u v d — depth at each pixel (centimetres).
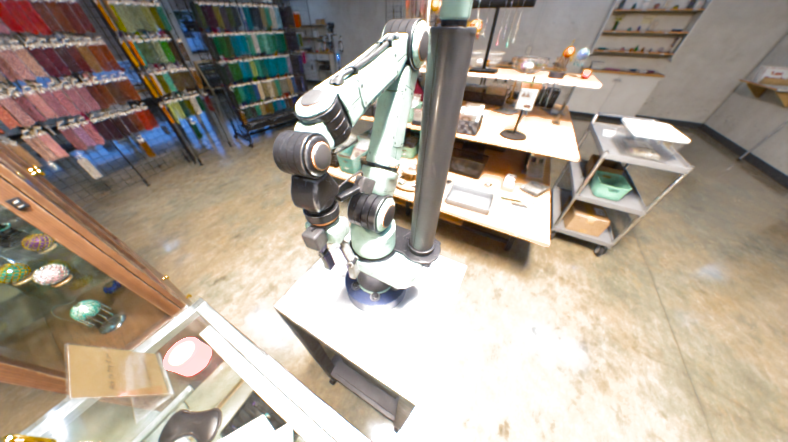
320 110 22.4
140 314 93.2
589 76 146.4
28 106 177.4
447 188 168.4
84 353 33.5
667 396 109.5
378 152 38.8
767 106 304.4
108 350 36.8
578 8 399.0
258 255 183.0
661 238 193.4
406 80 34.8
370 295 55.8
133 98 230.4
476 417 105.3
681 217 214.7
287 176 279.3
